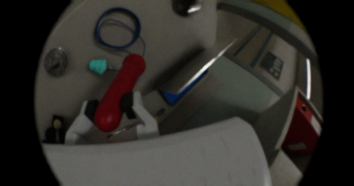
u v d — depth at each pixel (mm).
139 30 175
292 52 2731
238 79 611
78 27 94
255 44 3166
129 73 106
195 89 604
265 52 2928
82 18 89
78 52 121
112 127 69
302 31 604
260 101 523
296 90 212
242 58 2951
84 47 125
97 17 109
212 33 369
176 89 222
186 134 55
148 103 378
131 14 147
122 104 75
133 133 426
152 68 289
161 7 177
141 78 283
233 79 617
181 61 359
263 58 2826
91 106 71
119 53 190
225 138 53
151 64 277
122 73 101
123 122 337
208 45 408
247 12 1136
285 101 256
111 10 113
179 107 579
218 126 59
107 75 200
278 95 506
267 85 548
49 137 109
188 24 263
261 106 510
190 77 225
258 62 2788
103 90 213
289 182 103
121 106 81
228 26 2064
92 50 142
